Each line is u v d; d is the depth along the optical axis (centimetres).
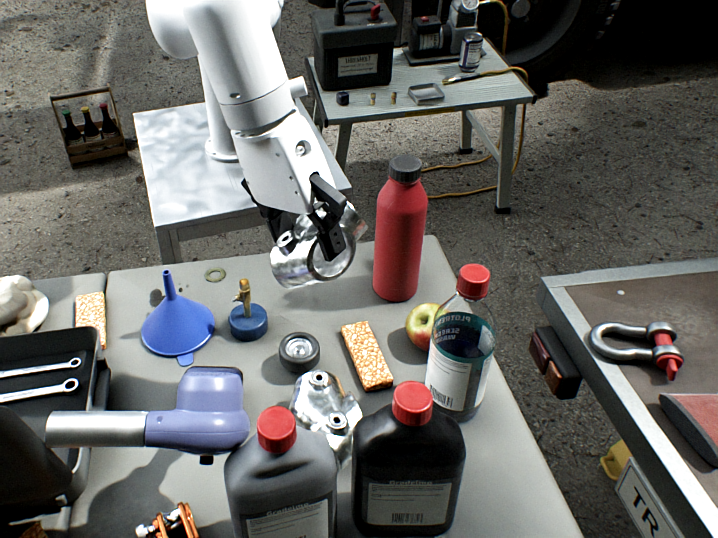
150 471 85.8
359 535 78.5
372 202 250.2
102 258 231.7
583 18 282.5
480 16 283.6
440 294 107.6
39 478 70.6
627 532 154.1
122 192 261.9
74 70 346.8
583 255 222.9
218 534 79.3
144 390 95.4
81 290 111.9
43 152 286.7
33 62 355.0
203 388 68.2
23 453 64.3
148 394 94.8
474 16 224.9
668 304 121.9
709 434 98.5
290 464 65.3
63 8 411.7
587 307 121.9
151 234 240.8
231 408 68.9
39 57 359.5
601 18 283.2
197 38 61.7
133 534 79.9
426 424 66.8
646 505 103.4
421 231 98.3
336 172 136.2
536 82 298.0
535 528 78.8
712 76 309.3
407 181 92.5
